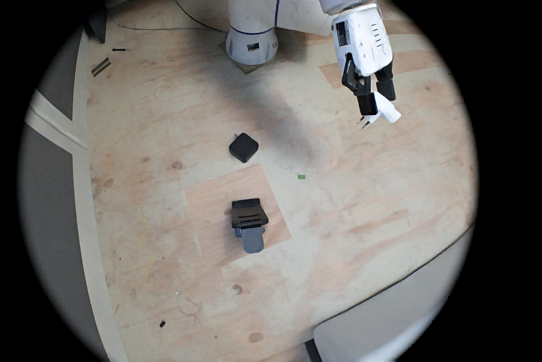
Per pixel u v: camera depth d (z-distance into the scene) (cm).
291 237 53.6
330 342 35.9
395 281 49.5
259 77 71.2
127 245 52.8
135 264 51.3
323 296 48.9
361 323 37.1
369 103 32.6
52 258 35.0
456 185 58.1
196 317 47.4
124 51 77.1
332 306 48.0
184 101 67.8
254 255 52.2
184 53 75.6
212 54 75.2
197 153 61.5
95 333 37.4
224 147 62.2
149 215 55.5
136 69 73.3
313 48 76.5
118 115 66.4
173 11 85.8
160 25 82.3
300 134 63.6
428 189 57.7
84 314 37.1
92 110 67.4
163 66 73.5
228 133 63.8
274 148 62.0
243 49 66.7
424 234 53.4
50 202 39.7
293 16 52.6
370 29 27.1
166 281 50.0
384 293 45.2
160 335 45.8
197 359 44.1
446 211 55.4
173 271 50.8
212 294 49.2
